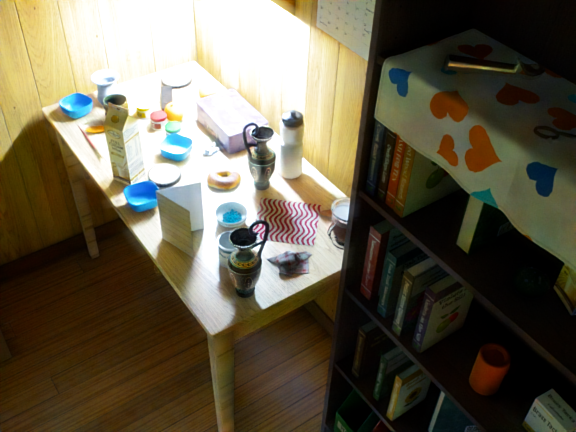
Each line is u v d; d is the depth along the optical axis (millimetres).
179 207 1783
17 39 2228
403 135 1324
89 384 2431
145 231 1955
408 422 1877
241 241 1694
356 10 1750
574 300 1271
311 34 1973
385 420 1880
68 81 2427
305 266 1870
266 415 2361
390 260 1578
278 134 2375
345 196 2092
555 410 1402
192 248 1859
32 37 2254
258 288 1810
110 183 2105
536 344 1243
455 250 1407
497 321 1710
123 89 2493
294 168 2111
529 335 1251
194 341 2582
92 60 2433
